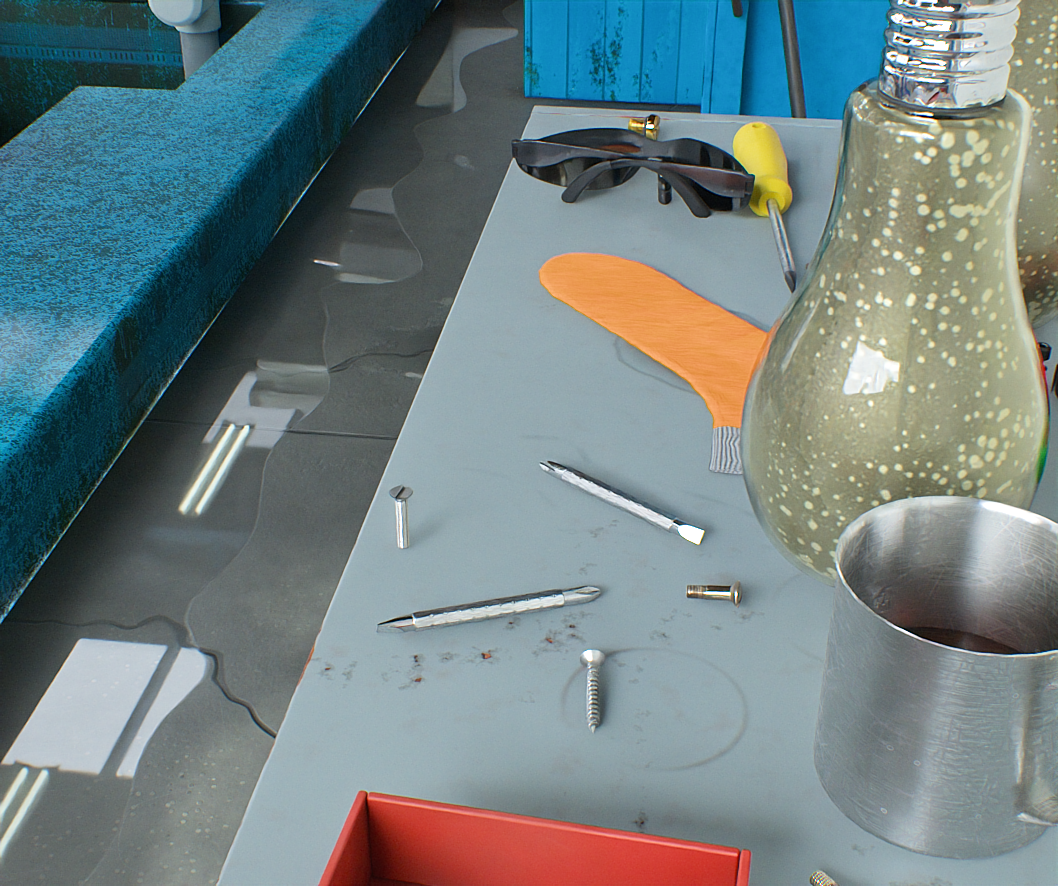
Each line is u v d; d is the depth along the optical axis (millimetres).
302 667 1759
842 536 454
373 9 3551
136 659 1770
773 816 464
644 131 977
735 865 406
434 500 615
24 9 3673
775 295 784
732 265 816
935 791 436
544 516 605
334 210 2954
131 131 2813
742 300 778
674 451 649
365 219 2916
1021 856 450
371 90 3549
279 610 1852
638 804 468
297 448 2182
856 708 442
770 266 815
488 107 3494
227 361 2411
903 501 471
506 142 3292
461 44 3928
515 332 745
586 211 880
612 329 742
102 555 1950
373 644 535
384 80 3664
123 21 3657
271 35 3360
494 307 770
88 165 2660
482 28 4057
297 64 3176
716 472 634
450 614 539
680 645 535
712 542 590
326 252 2781
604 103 3523
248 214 2675
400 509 574
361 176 3112
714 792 472
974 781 431
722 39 1911
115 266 2292
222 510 2042
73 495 2016
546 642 536
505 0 4305
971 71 461
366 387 2339
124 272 2274
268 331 2503
